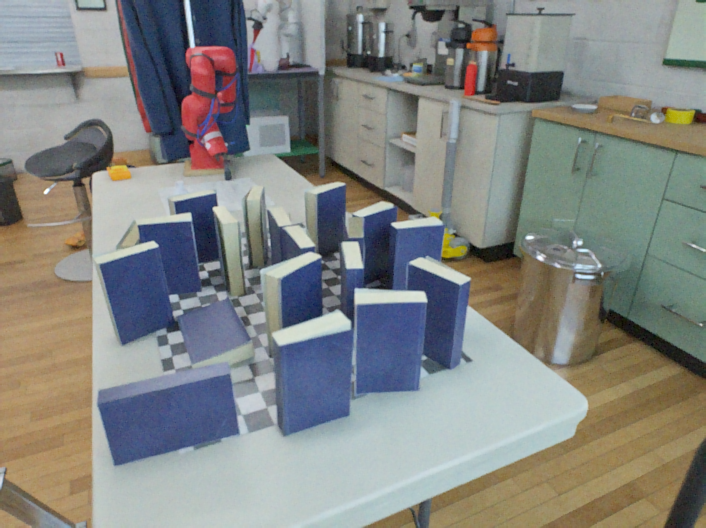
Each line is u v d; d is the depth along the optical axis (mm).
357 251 927
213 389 716
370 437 756
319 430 768
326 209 1270
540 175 2515
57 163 2505
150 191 1801
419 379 834
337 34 5291
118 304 932
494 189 2730
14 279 2750
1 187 3357
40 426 1771
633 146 2031
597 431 1757
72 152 2624
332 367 728
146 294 961
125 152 4874
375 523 1437
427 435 759
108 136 2669
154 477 689
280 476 691
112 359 924
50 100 4455
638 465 1625
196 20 2086
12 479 1569
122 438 693
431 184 3201
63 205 3815
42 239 3238
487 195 2729
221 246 1123
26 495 1046
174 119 2207
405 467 706
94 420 787
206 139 1875
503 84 2759
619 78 2640
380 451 731
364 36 4198
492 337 991
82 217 2764
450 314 852
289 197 1746
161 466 706
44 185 4258
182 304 1097
